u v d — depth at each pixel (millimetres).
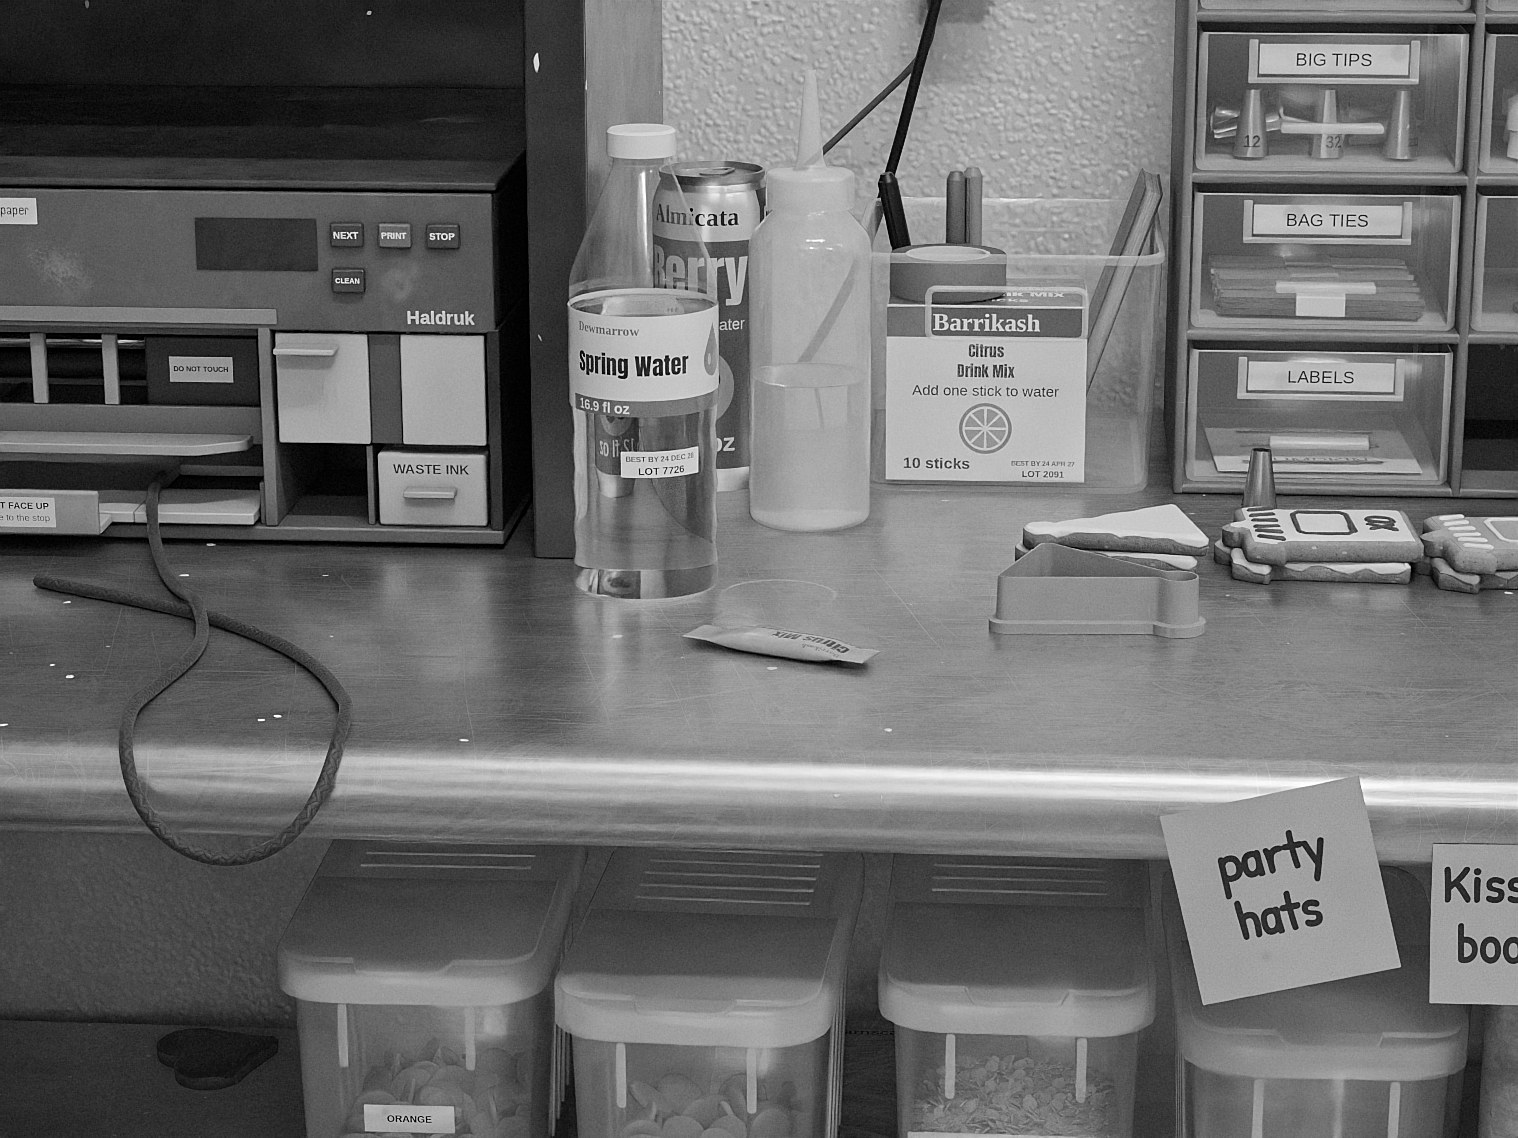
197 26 1895
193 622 1528
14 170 1631
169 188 1612
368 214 1602
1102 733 1376
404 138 1720
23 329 1650
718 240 1709
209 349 1654
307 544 1653
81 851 2057
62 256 1619
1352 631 1511
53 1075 1937
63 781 1369
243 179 1606
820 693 1427
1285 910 1342
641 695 1425
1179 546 1592
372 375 1627
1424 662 1467
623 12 1708
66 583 1570
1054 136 1902
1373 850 1334
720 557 1629
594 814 1355
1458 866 1333
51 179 1612
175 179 1608
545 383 1605
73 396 1873
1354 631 1511
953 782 1344
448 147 1693
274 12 1889
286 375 1628
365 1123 1563
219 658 1476
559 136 1574
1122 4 1881
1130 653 1480
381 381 1627
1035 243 1918
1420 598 1561
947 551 1639
